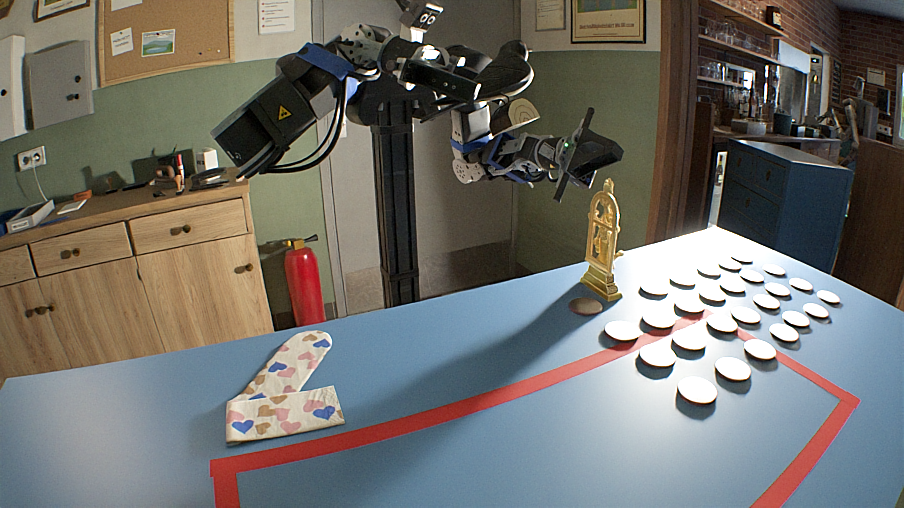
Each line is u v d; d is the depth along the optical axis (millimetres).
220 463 399
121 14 1267
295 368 569
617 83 1656
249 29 1578
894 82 3704
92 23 1217
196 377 535
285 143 534
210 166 1496
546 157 717
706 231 1067
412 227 852
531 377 559
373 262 2215
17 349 1093
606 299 744
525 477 405
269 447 432
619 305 726
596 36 1681
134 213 1235
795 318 631
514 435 462
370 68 548
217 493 360
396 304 892
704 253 929
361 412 498
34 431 363
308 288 1906
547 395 524
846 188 1377
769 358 540
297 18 1655
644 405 492
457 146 927
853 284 1617
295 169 561
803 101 3951
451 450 443
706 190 2476
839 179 1372
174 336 1444
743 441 410
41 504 265
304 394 519
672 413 473
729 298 728
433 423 483
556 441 450
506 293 778
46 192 1334
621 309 714
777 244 1502
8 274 1021
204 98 1591
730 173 1888
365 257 2186
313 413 488
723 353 574
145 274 1326
